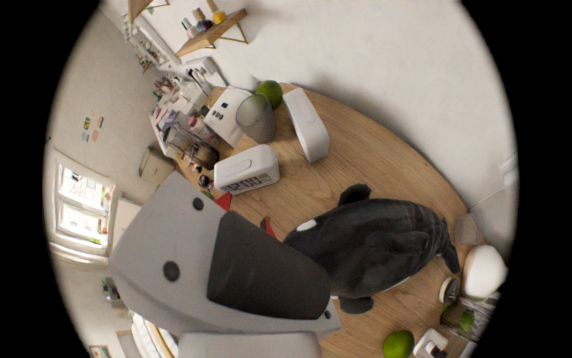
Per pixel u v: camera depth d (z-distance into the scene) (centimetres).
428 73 9.7
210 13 22.6
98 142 64.5
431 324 10.2
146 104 117.1
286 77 37.4
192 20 26.0
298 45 24.7
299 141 31.1
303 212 27.3
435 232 12.3
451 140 12.5
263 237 5.5
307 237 18.9
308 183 28.4
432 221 12.7
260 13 20.0
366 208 17.2
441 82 8.4
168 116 81.0
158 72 109.9
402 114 20.8
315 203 27.1
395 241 11.2
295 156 30.5
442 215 16.7
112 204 107.1
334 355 71.7
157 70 107.0
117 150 98.8
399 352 8.8
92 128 48.7
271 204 29.6
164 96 105.2
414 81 13.3
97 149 65.4
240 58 39.4
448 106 9.6
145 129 131.5
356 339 17.4
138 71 82.9
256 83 49.4
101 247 81.9
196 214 5.6
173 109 81.3
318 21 16.8
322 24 17.0
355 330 18.2
